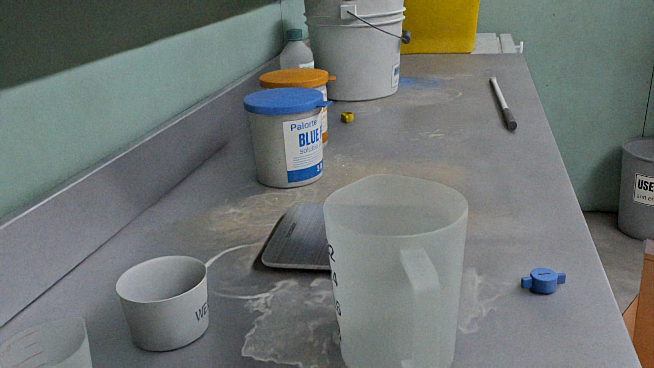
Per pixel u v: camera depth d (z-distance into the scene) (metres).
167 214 0.860
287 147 0.895
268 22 1.426
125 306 0.552
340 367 0.529
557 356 0.528
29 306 0.652
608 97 2.571
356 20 1.330
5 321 0.622
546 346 0.541
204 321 0.583
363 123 1.241
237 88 1.202
